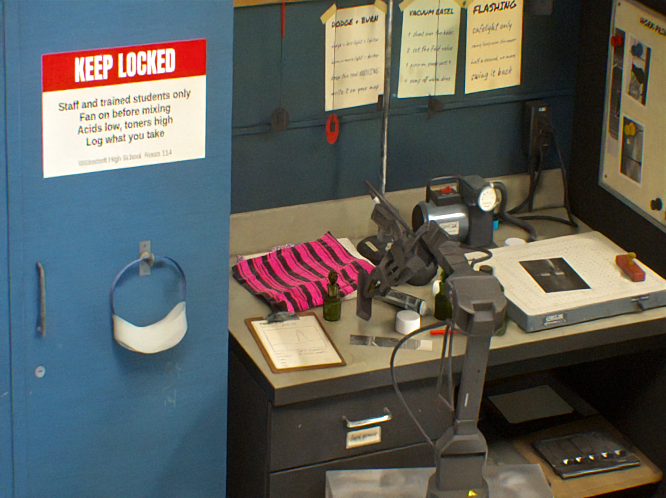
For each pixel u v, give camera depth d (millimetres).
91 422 3732
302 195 4325
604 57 4429
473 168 4507
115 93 3554
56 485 3738
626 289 4104
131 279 3680
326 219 4348
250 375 3830
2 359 3610
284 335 3900
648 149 4281
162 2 3544
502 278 4127
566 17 4500
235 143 4212
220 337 3804
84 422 3725
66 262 3610
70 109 3524
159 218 3669
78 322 3657
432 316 4033
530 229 4457
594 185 4524
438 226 3689
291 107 4248
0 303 3575
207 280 3754
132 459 3796
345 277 4097
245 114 4203
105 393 3727
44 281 3565
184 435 3833
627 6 4309
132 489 3816
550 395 4584
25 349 3625
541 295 4056
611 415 4473
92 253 3628
